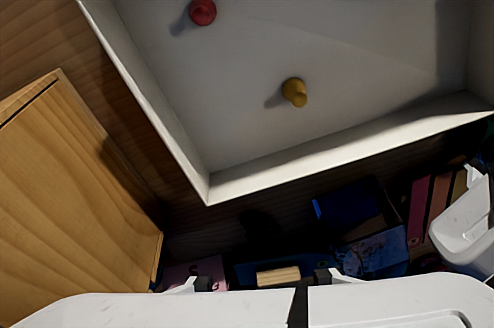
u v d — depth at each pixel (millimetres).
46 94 205
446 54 238
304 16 216
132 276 237
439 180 310
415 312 93
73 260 182
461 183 316
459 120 232
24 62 225
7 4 195
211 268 396
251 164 294
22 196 160
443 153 313
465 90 258
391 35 227
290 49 232
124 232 247
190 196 332
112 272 215
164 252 396
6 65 225
